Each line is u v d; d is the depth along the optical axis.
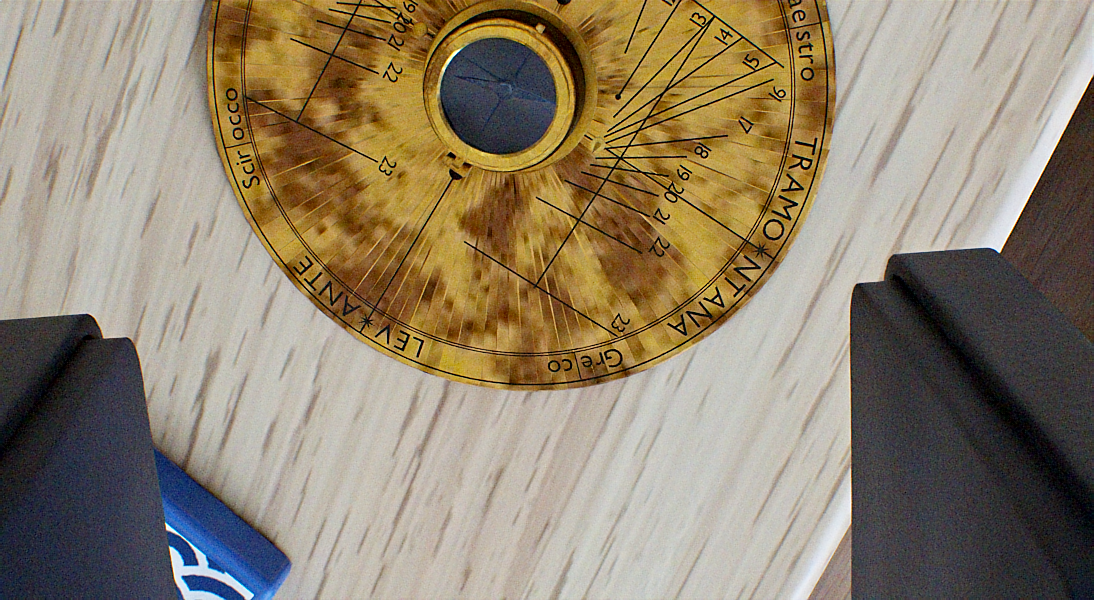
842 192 0.230
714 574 0.252
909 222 0.230
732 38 0.225
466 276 0.242
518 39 0.222
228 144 0.242
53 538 0.067
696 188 0.232
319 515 0.261
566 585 0.257
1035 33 0.219
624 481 0.250
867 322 0.081
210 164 0.246
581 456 0.249
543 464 0.251
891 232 0.231
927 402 0.070
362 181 0.240
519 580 0.258
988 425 0.064
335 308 0.247
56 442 0.069
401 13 0.232
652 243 0.236
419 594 0.262
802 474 0.244
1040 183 0.969
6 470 0.066
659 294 0.238
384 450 0.255
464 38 0.223
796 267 0.235
